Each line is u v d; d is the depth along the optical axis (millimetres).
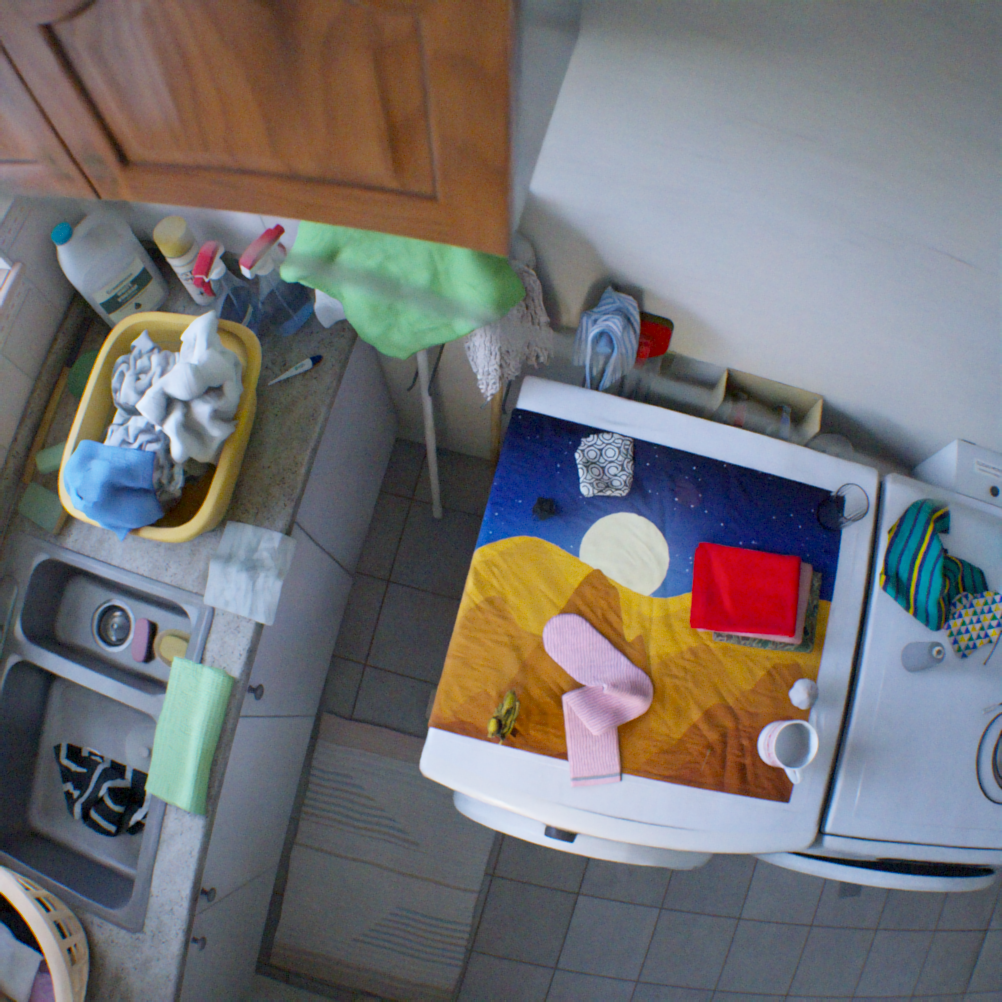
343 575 1992
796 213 944
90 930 1150
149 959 1142
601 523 1304
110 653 1436
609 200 1044
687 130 859
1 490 1314
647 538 1298
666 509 1311
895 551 1295
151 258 1493
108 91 529
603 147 936
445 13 411
